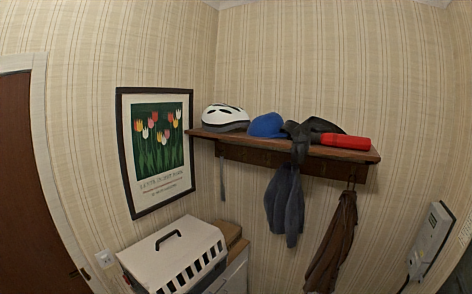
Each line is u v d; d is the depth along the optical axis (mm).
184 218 921
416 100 643
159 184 846
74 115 452
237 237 1133
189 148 1010
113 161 624
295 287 1111
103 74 529
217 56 1083
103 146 578
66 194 432
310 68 856
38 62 271
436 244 466
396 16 595
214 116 876
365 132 789
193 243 739
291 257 1082
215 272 806
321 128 693
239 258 1086
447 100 555
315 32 806
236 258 1048
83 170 503
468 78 393
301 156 657
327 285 806
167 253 649
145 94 716
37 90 294
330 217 929
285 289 1155
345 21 725
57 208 384
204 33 968
